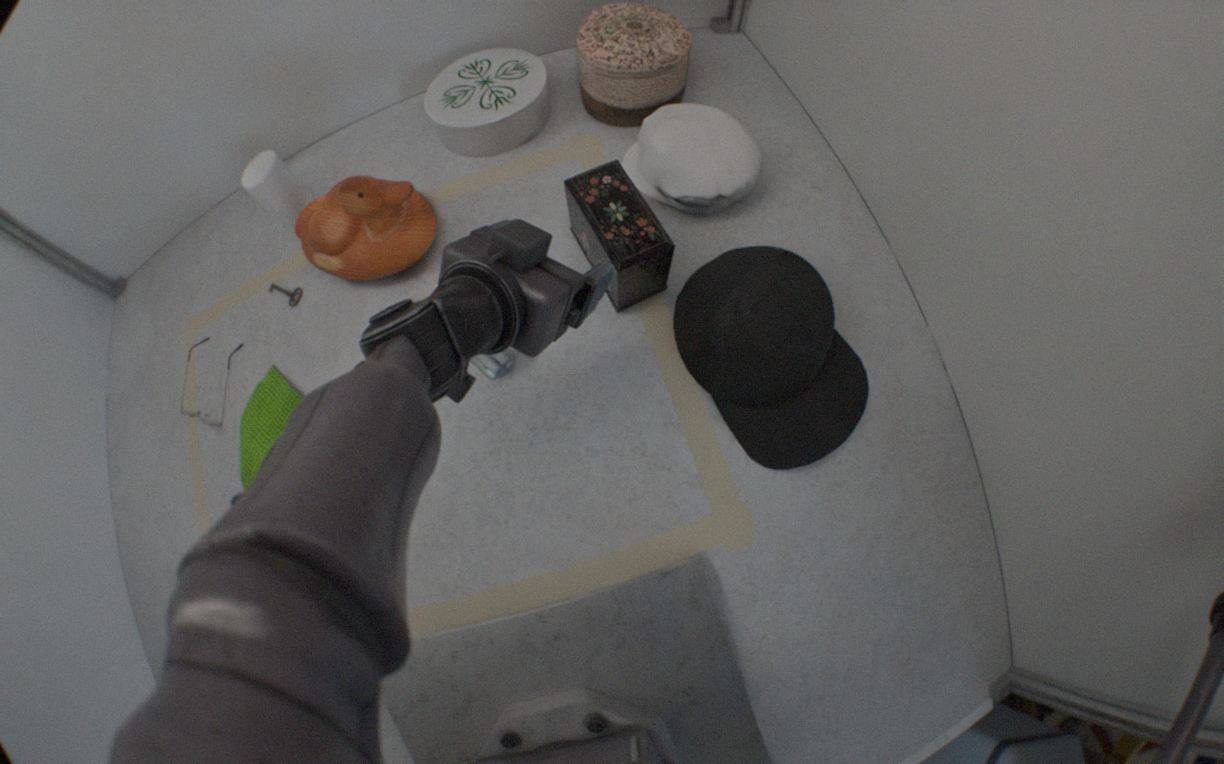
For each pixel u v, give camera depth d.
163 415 0.507
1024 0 0.194
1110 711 0.217
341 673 0.056
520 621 0.461
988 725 0.623
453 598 0.479
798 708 0.457
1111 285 0.252
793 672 0.468
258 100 0.465
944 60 0.339
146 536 0.458
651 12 0.527
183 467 0.491
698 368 0.508
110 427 0.493
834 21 0.466
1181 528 0.183
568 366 0.541
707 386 0.519
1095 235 0.253
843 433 0.515
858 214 0.601
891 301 0.572
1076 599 0.337
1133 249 0.212
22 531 0.189
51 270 0.327
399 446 0.123
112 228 0.433
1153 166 0.156
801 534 0.505
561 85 0.640
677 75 0.548
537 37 0.619
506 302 0.290
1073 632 0.335
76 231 0.354
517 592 0.484
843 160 0.613
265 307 0.550
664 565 0.496
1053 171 0.275
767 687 0.464
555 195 0.591
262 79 0.435
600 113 0.598
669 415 0.532
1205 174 0.101
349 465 0.095
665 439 0.526
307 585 0.062
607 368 0.542
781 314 0.438
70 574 0.285
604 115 0.600
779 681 0.465
